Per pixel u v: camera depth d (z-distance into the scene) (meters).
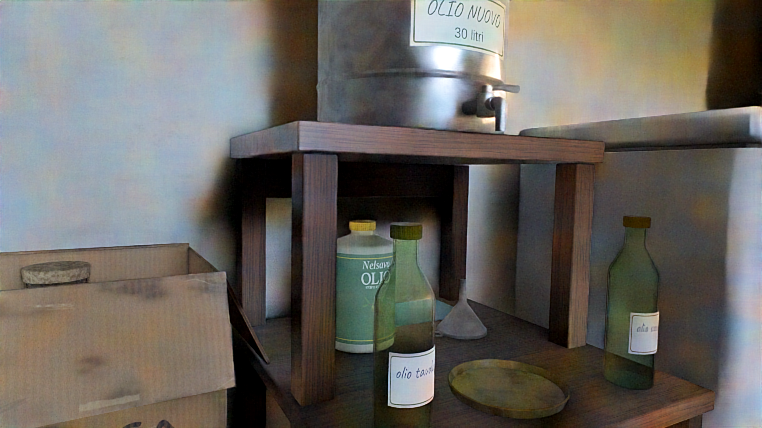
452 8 0.753
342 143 0.647
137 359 0.576
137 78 0.917
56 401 0.530
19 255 0.782
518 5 1.334
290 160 1.016
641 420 0.652
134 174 0.927
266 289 1.063
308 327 0.655
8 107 0.831
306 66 1.067
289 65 1.050
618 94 1.552
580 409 0.666
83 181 0.889
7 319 0.531
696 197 0.840
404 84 0.755
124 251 0.856
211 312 0.630
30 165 0.851
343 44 0.794
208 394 0.655
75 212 0.887
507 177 1.363
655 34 1.614
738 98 1.872
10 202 0.842
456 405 0.669
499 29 0.814
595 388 0.733
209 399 0.656
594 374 0.785
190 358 0.603
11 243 0.847
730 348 0.803
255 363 0.840
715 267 0.815
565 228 0.898
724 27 1.793
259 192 0.975
